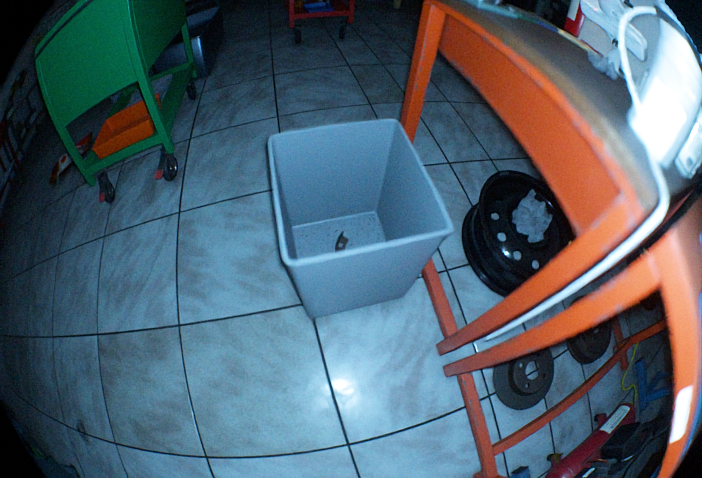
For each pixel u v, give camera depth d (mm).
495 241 791
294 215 859
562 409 575
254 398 663
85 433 442
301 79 1314
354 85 1303
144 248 831
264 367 707
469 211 972
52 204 882
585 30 577
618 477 416
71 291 702
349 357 740
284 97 1229
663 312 811
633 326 796
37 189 928
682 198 391
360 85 1310
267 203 944
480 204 795
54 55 221
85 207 889
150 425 560
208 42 1250
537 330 357
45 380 463
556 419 644
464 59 433
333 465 592
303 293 594
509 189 882
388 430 650
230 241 870
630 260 934
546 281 332
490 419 663
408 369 733
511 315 421
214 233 879
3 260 612
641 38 184
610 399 650
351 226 918
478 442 555
